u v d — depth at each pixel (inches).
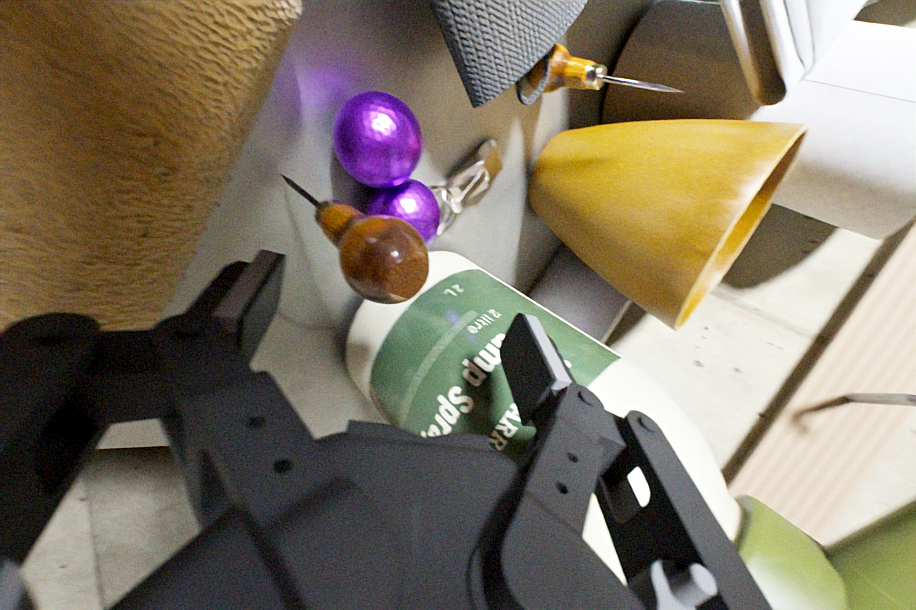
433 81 7.94
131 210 4.22
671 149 8.75
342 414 11.49
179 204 4.58
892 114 8.62
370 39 6.61
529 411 4.53
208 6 3.88
